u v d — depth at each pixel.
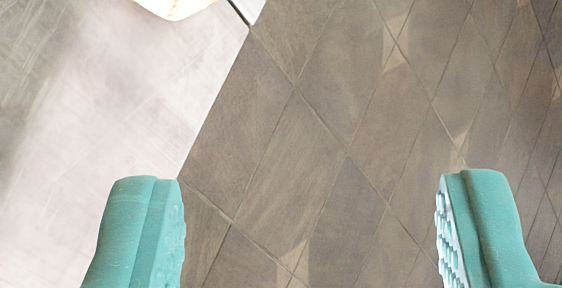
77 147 0.317
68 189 0.319
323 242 2.134
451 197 0.160
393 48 2.185
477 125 2.746
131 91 0.333
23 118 0.293
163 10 0.323
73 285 0.333
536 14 2.951
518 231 0.153
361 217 2.262
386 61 2.176
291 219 1.991
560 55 3.260
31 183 0.303
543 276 3.766
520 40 2.881
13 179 0.296
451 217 0.157
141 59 0.333
